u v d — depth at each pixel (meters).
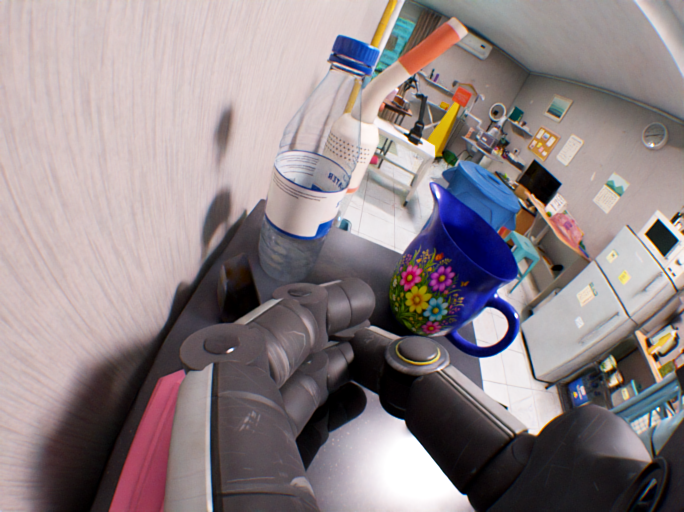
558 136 2.458
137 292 0.148
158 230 0.155
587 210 1.904
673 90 0.654
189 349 0.057
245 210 0.350
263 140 0.301
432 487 0.162
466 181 1.630
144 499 0.072
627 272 1.003
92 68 0.054
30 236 0.054
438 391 0.081
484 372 1.413
